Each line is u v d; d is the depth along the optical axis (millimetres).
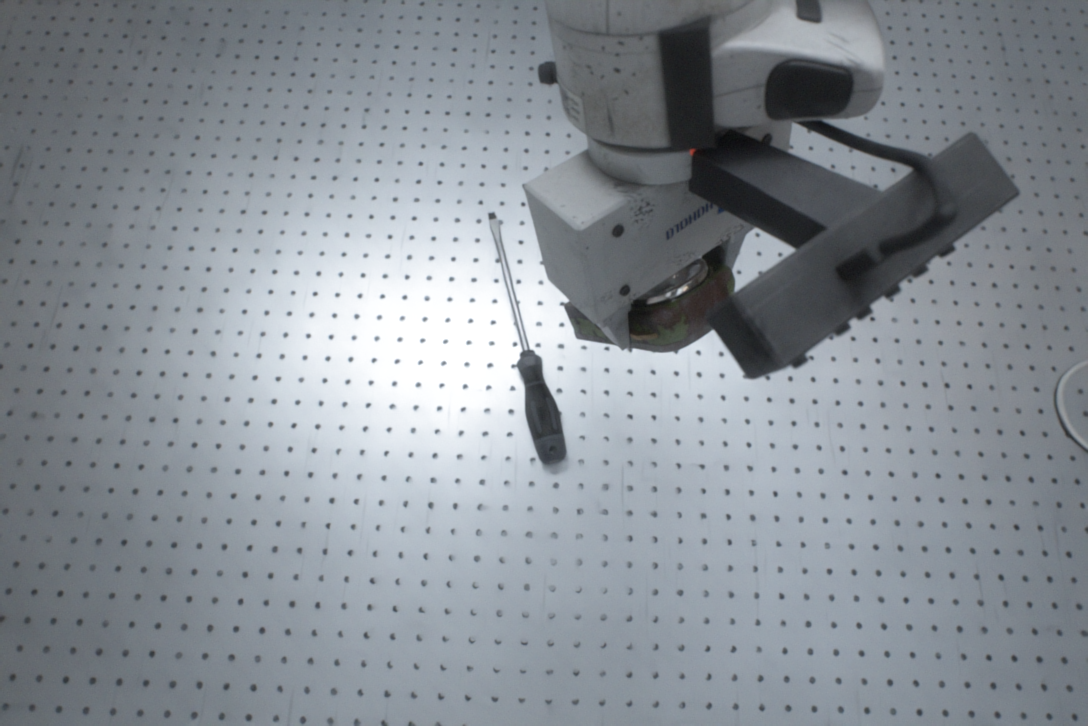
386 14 787
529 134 743
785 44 214
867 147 247
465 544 599
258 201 704
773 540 607
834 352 666
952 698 569
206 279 674
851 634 583
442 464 621
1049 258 706
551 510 611
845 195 218
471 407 639
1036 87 778
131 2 784
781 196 225
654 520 610
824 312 200
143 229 690
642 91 225
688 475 624
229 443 622
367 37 775
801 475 626
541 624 580
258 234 691
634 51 213
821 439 638
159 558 589
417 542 599
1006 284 695
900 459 633
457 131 737
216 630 571
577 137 738
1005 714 566
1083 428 648
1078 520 619
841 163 737
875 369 661
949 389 657
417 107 746
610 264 289
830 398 651
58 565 585
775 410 646
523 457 625
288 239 690
